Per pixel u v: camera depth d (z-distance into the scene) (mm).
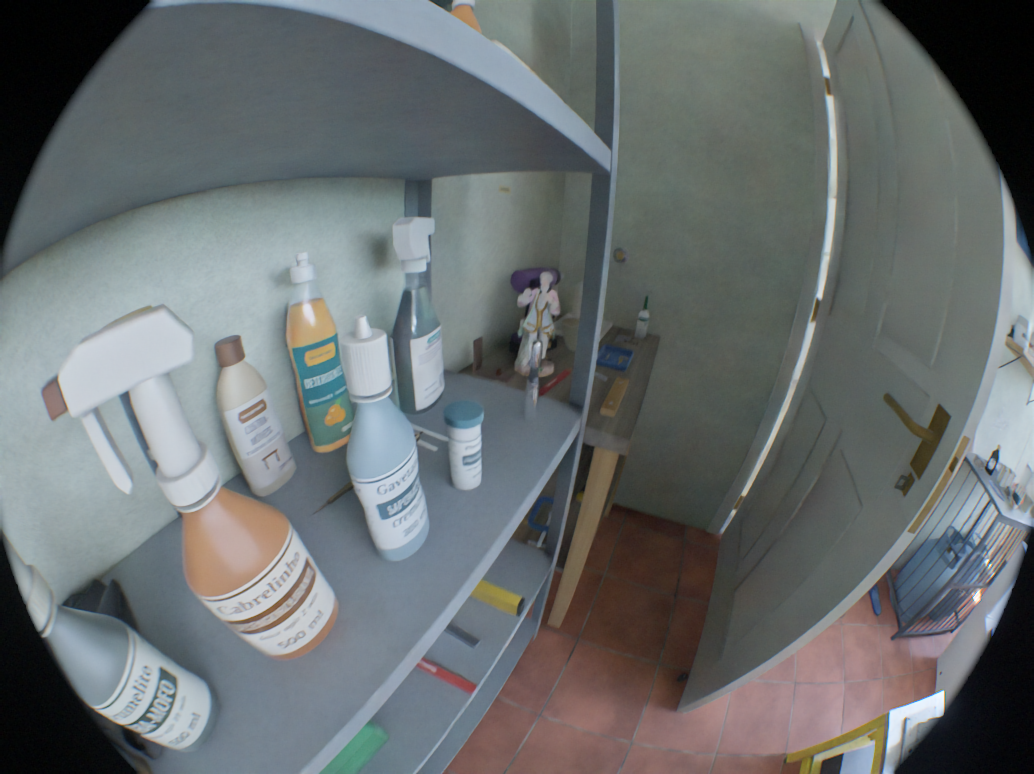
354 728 131
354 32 54
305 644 162
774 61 452
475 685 416
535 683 770
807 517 551
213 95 55
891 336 340
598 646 882
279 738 95
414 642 196
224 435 301
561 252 1143
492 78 114
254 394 269
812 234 688
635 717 636
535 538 894
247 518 134
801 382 845
